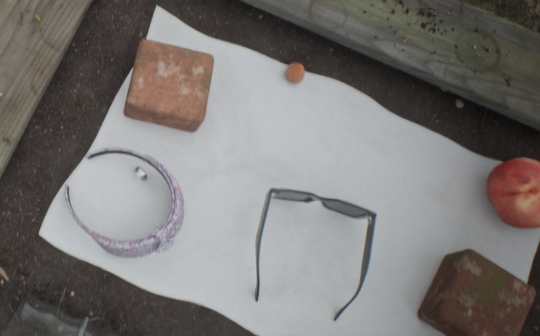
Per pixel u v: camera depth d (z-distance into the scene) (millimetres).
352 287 984
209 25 1090
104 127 1032
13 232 986
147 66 993
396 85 1077
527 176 959
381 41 1019
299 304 974
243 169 1025
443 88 1030
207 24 1091
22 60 982
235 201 1011
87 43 1070
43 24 999
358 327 969
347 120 1053
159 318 961
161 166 975
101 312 961
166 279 974
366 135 1049
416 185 1031
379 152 1043
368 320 973
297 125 1048
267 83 1064
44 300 958
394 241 1006
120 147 1025
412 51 1017
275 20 1092
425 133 1055
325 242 1001
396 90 1075
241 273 982
